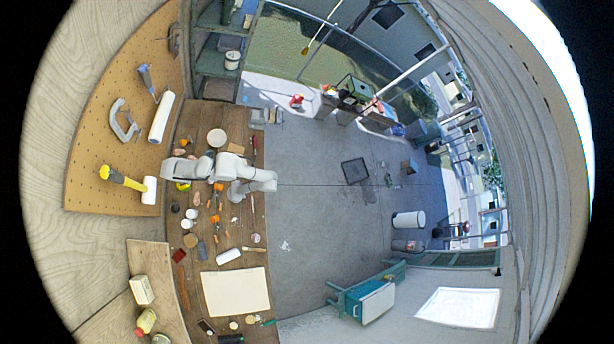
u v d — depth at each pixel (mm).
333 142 2664
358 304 1347
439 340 634
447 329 715
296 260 1876
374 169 2996
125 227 318
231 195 843
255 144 1078
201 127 955
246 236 927
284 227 1929
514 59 242
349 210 2459
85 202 134
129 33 175
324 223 2198
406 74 2282
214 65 1014
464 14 449
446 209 4688
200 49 953
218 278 723
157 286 313
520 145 614
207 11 648
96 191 178
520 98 378
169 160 463
